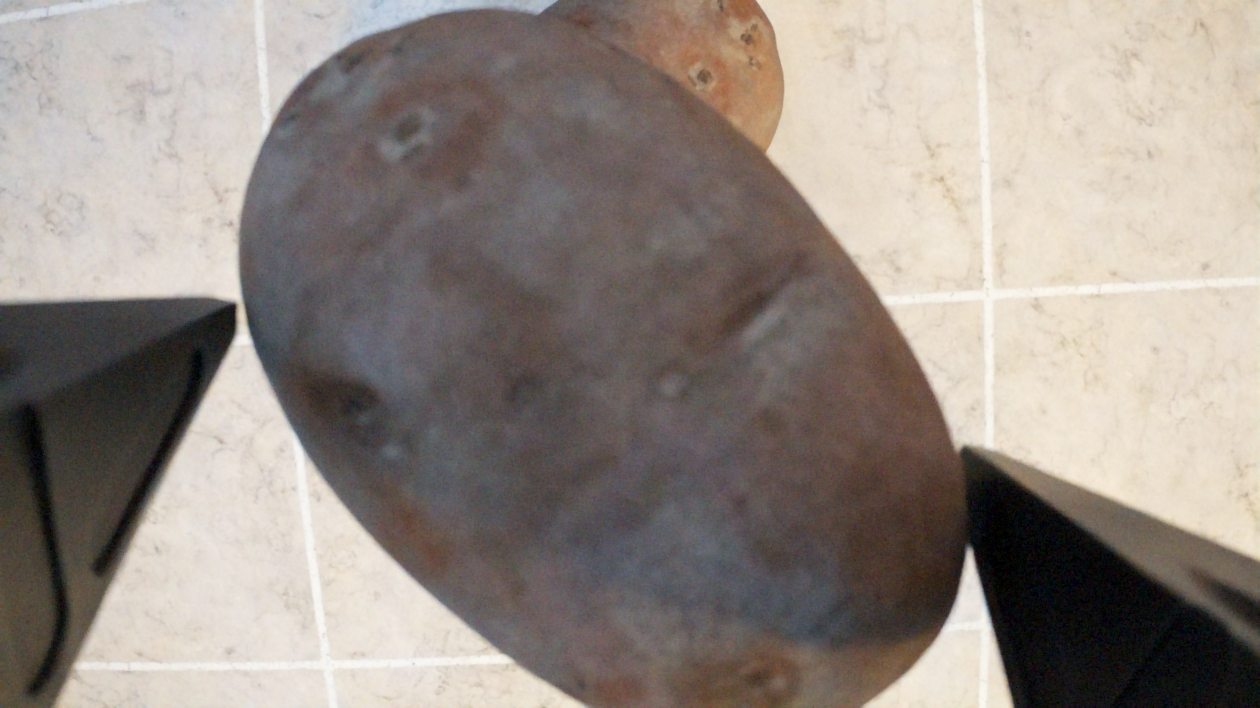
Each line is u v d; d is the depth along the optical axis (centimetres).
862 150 27.8
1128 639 8.4
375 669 30.0
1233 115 27.7
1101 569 9.1
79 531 7.7
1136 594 8.5
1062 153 27.9
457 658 29.9
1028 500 10.7
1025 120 27.7
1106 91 27.6
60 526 7.3
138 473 9.2
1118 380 28.8
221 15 27.1
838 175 27.9
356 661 29.9
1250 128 27.7
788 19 27.3
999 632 10.7
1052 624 9.7
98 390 7.7
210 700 30.1
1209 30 27.3
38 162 27.6
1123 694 8.4
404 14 27.2
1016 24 27.3
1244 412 29.0
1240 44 27.4
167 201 27.9
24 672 7.1
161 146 27.6
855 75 27.5
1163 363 28.8
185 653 29.9
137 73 27.3
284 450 29.0
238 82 27.4
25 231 27.9
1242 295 28.5
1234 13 27.2
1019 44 27.4
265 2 27.1
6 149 27.6
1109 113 27.7
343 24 27.2
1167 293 28.5
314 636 29.8
